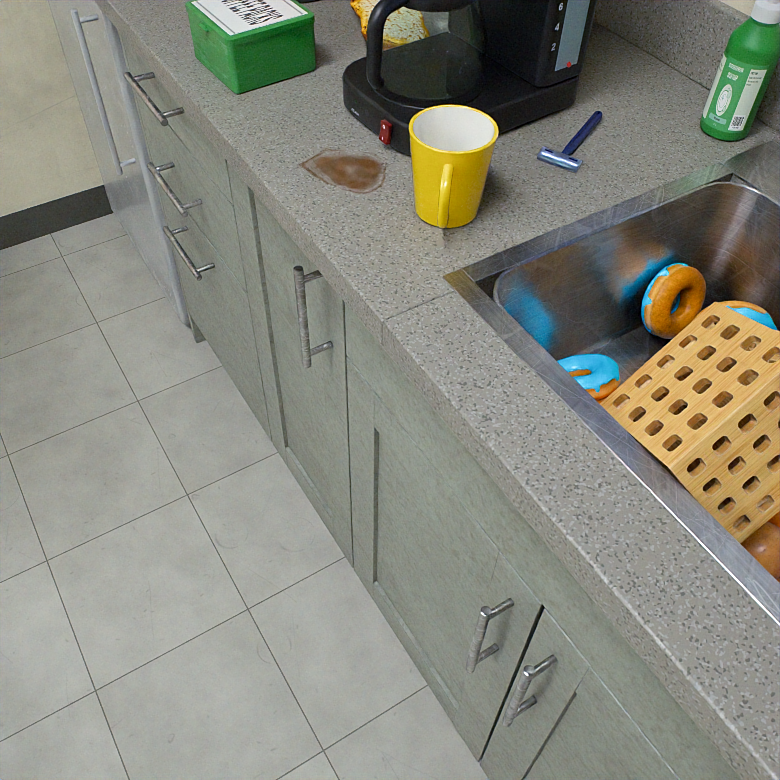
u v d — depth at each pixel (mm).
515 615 850
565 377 693
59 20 1736
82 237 2218
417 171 786
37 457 1726
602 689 736
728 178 911
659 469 630
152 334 1975
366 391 981
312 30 997
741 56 870
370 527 1225
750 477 629
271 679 1418
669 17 1033
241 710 1382
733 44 874
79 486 1679
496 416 665
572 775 918
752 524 651
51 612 1493
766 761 488
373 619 1496
